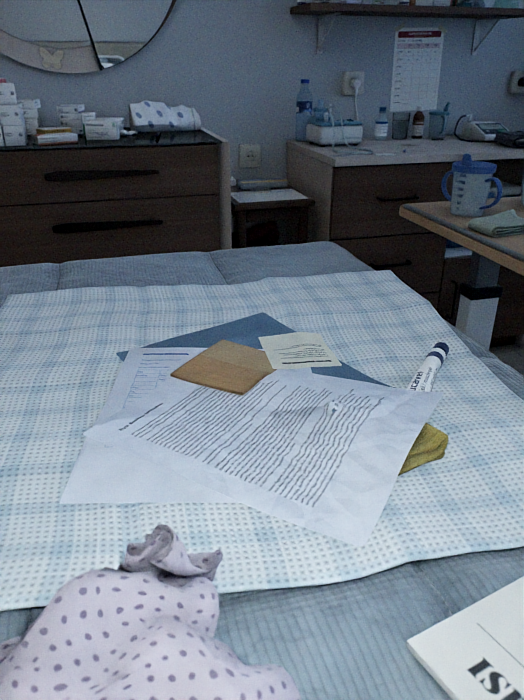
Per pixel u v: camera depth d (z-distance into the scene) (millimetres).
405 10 2027
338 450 512
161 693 285
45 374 657
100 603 322
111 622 316
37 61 1964
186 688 285
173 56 2086
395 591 403
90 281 958
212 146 1772
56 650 292
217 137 1866
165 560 343
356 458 500
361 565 408
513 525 445
